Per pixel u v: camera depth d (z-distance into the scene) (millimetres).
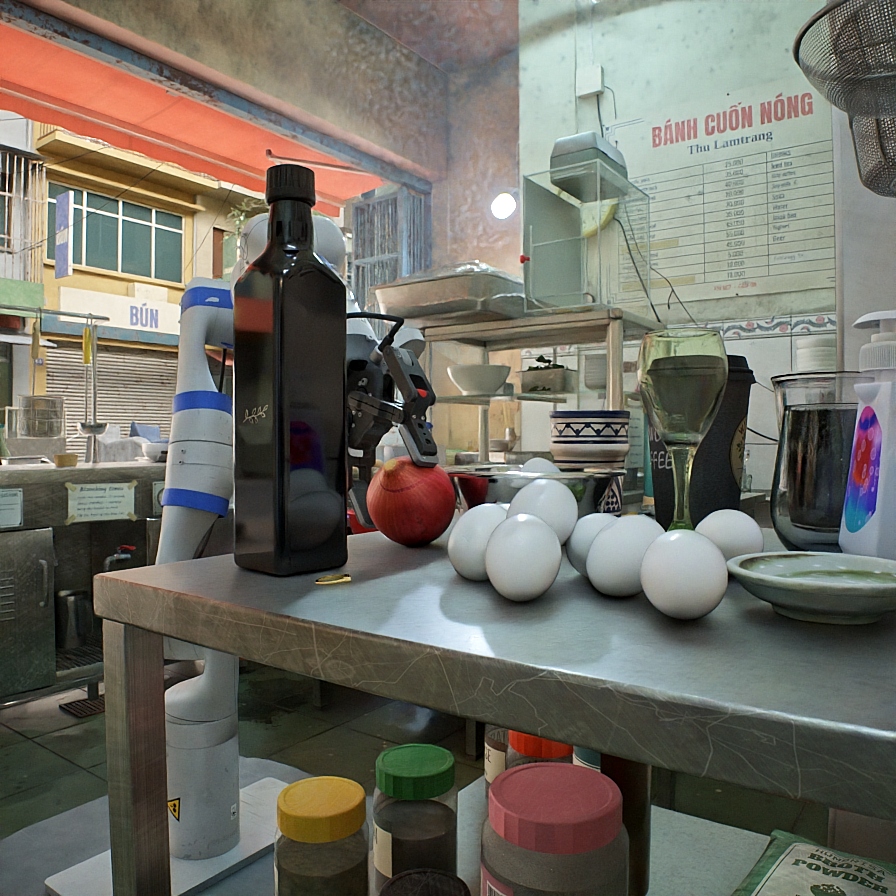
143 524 2285
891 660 281
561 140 1893
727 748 239
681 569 333
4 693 1940
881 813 212
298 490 465
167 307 14874
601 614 364
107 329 14678
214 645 394
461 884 455
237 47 3369
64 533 2451
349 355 625
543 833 467
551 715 276
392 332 615
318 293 476
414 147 4462
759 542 437
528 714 282
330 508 485
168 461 944
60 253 12887
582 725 269
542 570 381
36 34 2794
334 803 542
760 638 317
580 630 334
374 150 4254
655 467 630
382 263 4830
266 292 463
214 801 885
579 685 270
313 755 1894
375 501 569
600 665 282
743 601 389
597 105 3115
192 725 875
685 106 2898
